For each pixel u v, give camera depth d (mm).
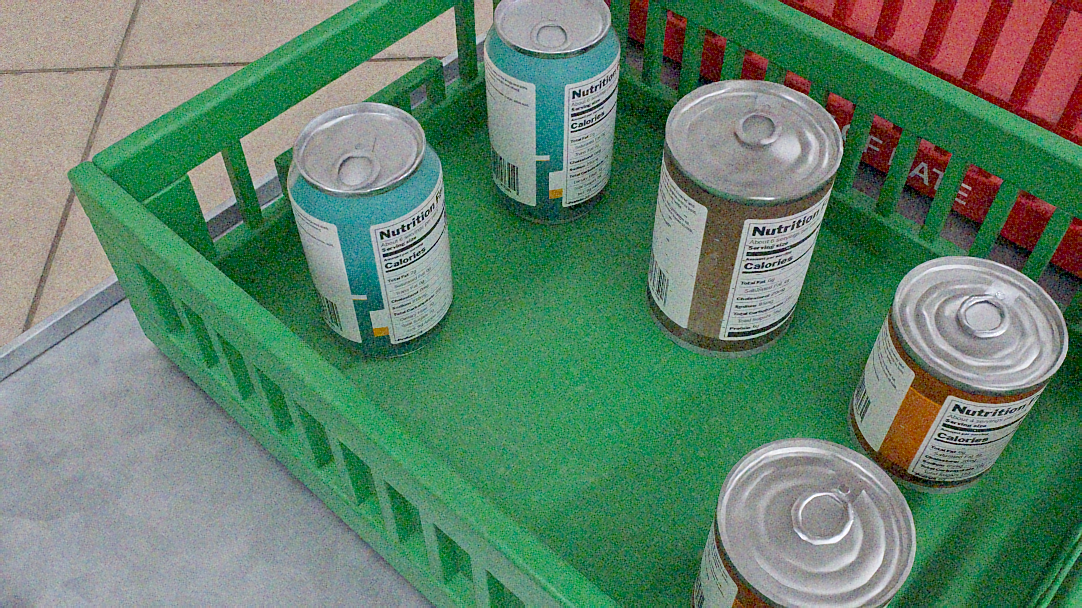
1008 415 406
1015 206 536
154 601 433
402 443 343
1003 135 444
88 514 459
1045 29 470
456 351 503
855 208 530
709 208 428
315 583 438
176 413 492
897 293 419
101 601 433
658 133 601
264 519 457
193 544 450
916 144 485
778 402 483
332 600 433
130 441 483
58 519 457
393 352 485
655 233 481
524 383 491
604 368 496
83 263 806
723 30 520
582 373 494
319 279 458
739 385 490
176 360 493
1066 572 374
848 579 345
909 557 346
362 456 364
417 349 493
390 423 347
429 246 447
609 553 436
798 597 341
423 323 479
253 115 474
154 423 489
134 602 433
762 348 500
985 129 449
